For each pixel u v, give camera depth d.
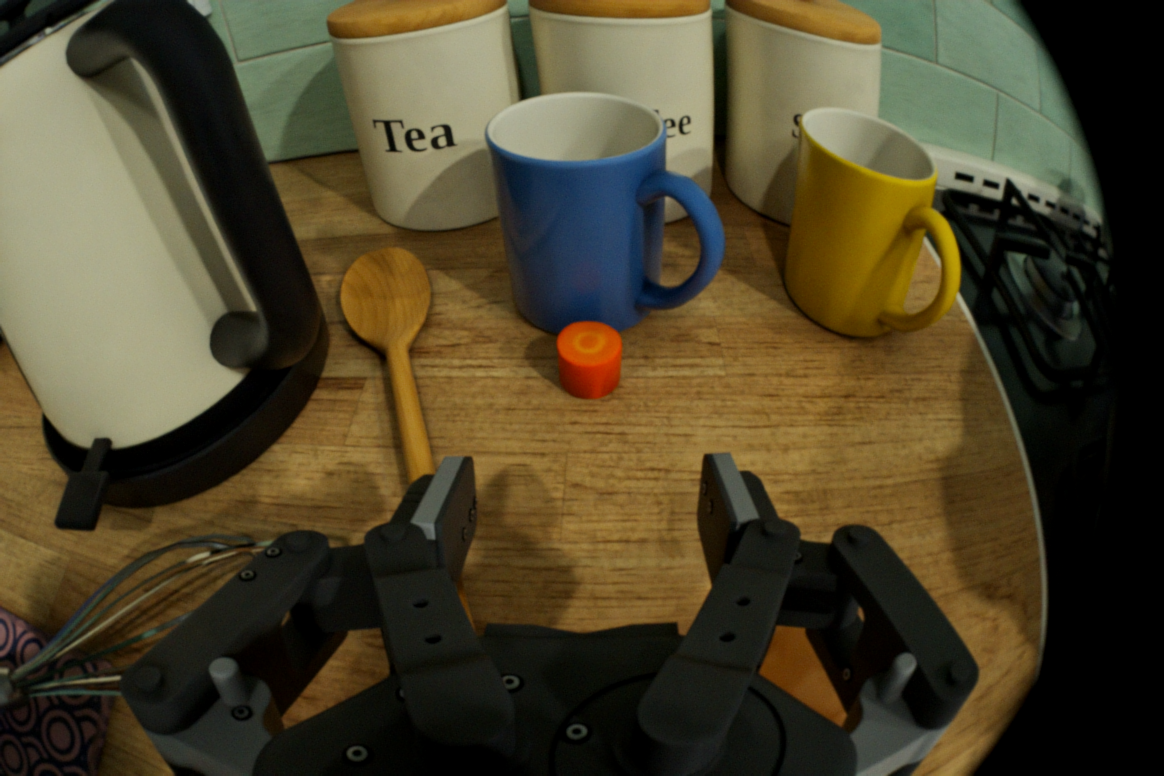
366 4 0.331
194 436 0.259
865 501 0.202
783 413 0.244
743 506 0.118
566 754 0.064
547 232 0.259
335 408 0.292
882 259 0.227
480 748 0.059
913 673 0.057
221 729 0.075
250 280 0.195
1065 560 0.127
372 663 0.198
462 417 0.276
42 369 0.221
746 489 0.124
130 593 0.170
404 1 0.316
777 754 0.054
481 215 0.380
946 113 0.343
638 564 0.210
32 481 0.285
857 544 0.093
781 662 0.166
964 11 0.257
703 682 0.063
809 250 0.260
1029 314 0.252
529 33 0.406
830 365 0.257
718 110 0.418
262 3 0.409
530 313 0.303
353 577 0.115
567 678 0.078
